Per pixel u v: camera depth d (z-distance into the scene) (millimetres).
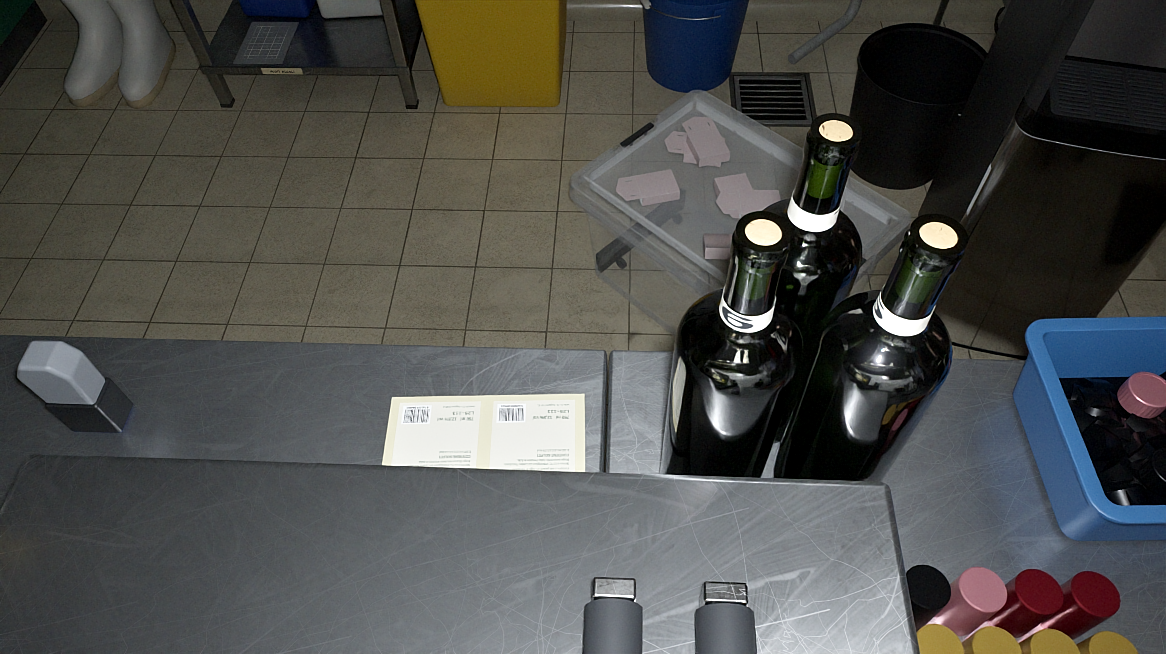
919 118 1834
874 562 485
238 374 733
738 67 2334
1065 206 1403
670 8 2063
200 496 524
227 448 690
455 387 717
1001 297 1612
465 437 685
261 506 519
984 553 618
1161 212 1366
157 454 689
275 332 1850
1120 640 527
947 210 1685
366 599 483
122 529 513
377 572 492
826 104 2231
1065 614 557
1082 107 1297
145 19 2299
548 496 516
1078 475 568
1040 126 1304
